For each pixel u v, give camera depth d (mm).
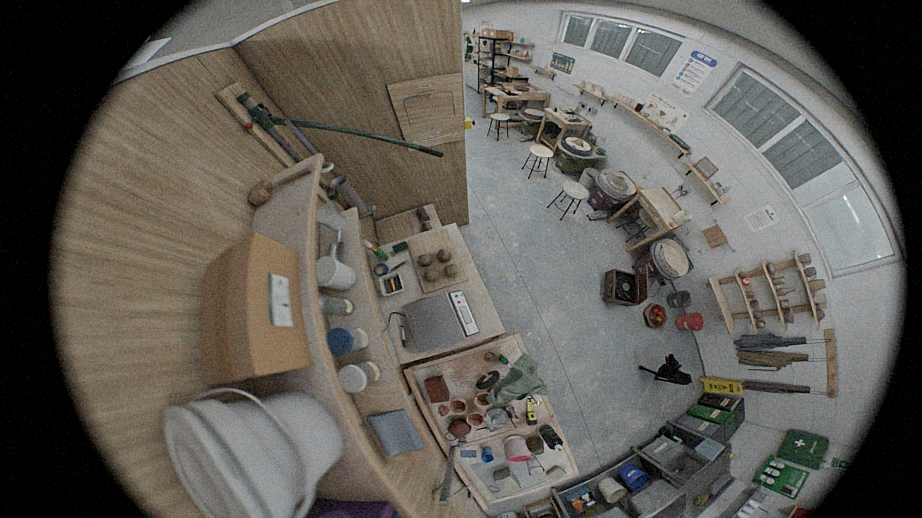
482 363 996
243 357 141
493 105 3264
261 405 131
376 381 515
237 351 143
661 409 1478
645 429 1410
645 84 972
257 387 216
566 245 2106
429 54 435
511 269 2005
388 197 1316
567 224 2197
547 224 2188
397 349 934
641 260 1891
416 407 866
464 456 808
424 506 372
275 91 313
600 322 1838
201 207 180
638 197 1608
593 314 1865
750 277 929
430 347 874
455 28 331
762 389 690
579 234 2158
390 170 1073
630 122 1476
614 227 2215
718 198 980
